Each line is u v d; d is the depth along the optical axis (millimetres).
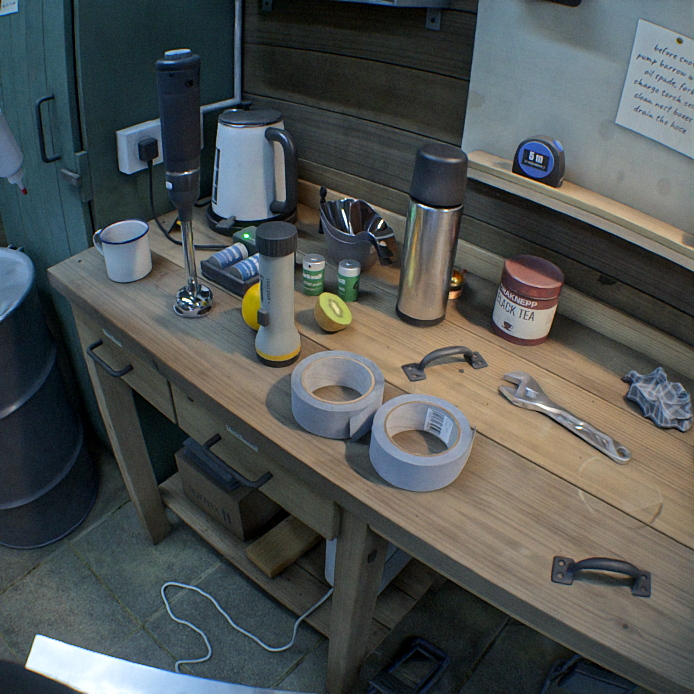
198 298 837
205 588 1400
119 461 1284
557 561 544
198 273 945
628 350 845
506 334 839
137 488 1334
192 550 1492
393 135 974
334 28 927
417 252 784
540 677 1222
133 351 823
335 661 1028
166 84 626
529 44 709
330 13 914
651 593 507
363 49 916
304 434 677
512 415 720
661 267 769
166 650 1241
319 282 893
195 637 1280
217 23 1012
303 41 984
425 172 715
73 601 1306
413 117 929
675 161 657
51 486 1351
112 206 1041
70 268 947
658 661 441
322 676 1228
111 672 468
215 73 1080
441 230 754
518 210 891
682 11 535
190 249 798
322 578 1287
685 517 586
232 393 724
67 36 793
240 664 1235
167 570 1431
